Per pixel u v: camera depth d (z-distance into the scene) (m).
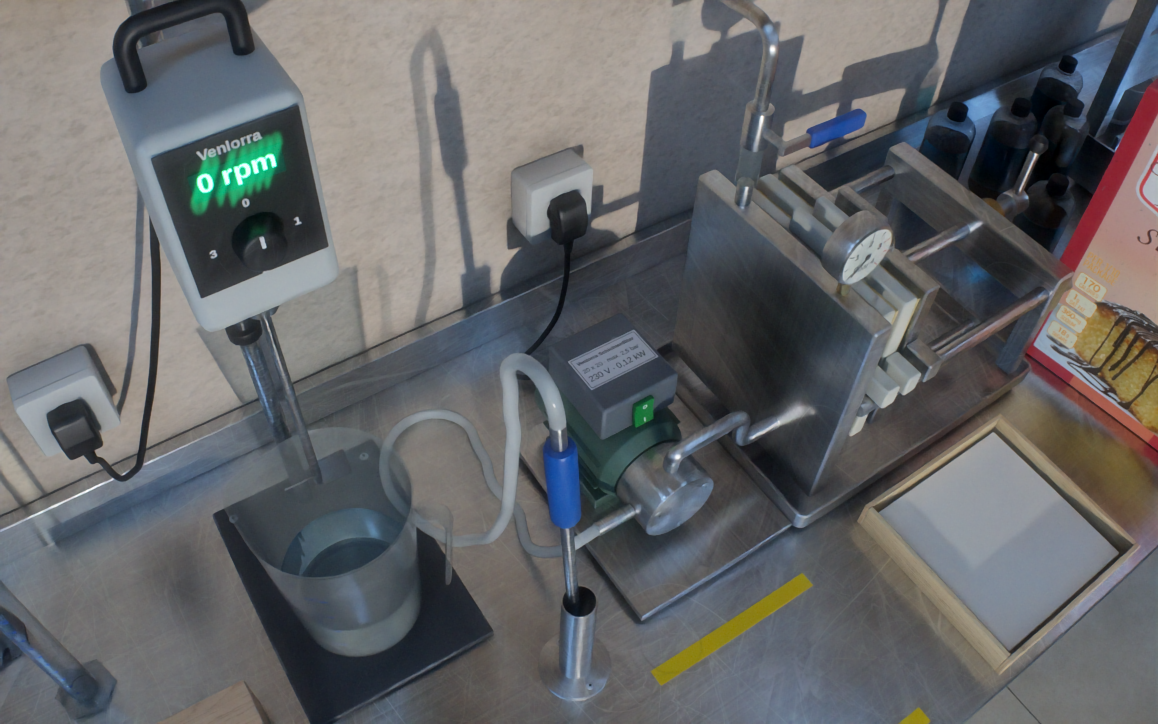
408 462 1.069
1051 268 0.990
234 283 0.513
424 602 0.945
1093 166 1.387
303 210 0.507
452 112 0.936
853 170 1.411
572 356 0.935
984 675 0.906
